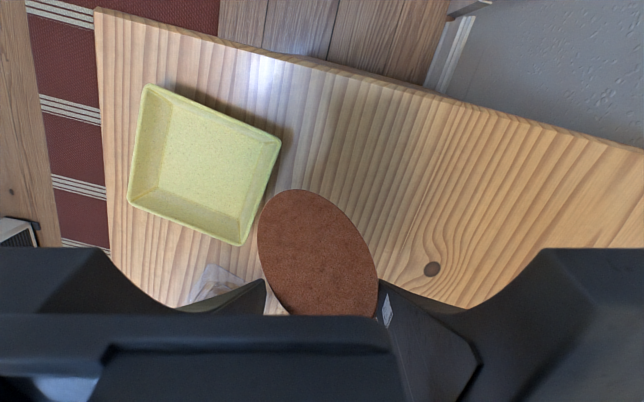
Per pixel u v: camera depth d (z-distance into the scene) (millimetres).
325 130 197
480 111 185
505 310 52
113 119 206
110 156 217
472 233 220
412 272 238
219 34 956
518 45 523
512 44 543
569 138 187
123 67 191
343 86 185
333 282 135
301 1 901
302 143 202
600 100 335
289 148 204
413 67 951
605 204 203
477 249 225
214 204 221
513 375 50
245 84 189
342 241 143
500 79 554
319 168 208
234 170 208
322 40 940
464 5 749
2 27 1000
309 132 199
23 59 1038
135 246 249
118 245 250
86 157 1167
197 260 250
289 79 186
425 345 85
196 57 185
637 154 188
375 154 201
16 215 1317
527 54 491
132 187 204
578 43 388
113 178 225
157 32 181
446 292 243
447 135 192
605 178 195
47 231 1340
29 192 1262
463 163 199
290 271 144
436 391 79
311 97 189
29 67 1047
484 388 59
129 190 205
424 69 951
